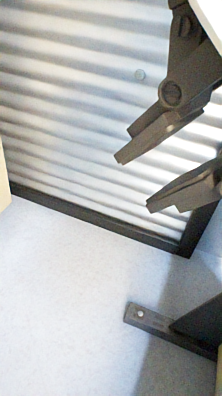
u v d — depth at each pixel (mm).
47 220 576
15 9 387
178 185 115
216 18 66
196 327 383
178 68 93
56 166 543
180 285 492
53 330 413
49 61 414
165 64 356
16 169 587
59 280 476
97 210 568
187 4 90
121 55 371
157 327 409
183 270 517
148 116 118
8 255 503
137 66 369
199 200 119
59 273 486
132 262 519
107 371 379
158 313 425
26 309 432
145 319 416
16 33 408
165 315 448
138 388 368
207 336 387
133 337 417
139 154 128
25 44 408
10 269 482
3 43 419
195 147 409
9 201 567
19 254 507
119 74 384
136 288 479
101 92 410
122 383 370
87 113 446
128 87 392
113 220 554
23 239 533
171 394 366
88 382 367
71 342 403
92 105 427
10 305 434
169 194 121
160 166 451
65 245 533
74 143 493
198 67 88
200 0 67
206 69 87
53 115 466
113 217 562
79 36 370
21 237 536
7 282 463
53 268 492
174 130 116
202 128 388
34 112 481
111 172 499
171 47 97
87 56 385
